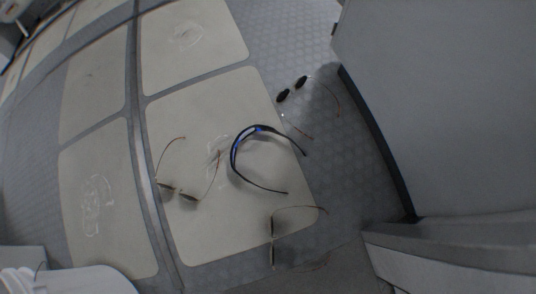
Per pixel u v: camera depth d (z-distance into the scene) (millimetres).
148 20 666
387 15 302
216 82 574
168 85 571
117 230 450
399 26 289
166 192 485
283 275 436
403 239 288
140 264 429
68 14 766
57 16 788
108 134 526
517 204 151
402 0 250
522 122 130
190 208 477
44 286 163
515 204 154
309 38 631
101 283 317
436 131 303
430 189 356
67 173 486
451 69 226
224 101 556
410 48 290
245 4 682
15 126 536
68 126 533
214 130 533
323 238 464
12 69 673
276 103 559
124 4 723
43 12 817
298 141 530
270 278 435
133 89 569
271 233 440
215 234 461
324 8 685
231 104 554
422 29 245
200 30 637
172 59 600
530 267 61
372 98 464
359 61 453
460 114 239
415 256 260
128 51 621
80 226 443
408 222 415
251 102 556
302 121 545
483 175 217
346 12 408
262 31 636
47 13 819
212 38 624
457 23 178
